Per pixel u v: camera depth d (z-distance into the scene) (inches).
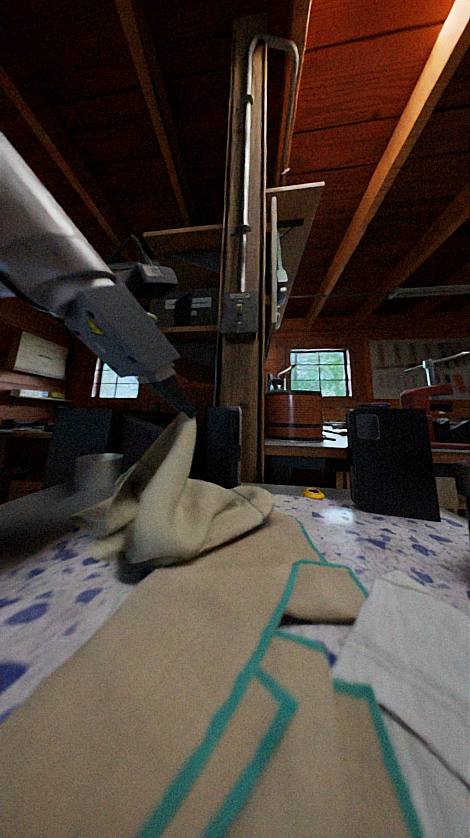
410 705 3.02
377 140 33.02
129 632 3.60
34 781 2.18
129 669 3.13
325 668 3.33
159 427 20.06
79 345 95.74
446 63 23.45
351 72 26.95
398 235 48.30
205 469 12.89
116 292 6.11
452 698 3.04
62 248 5.39
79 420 19.54
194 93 29.04
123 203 43.49
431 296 65.99
